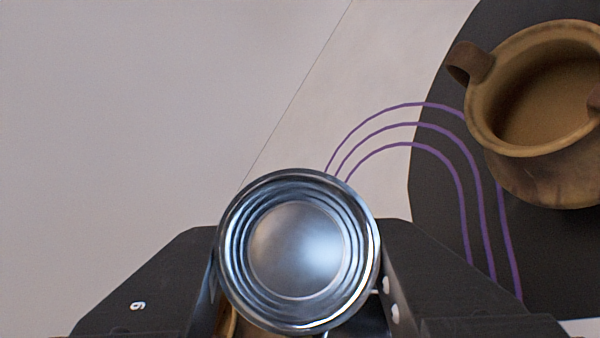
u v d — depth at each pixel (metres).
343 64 0.691
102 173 0.647
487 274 0.400
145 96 0.639
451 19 0.562
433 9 0.593
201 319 0.143
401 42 0.613
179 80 0.655
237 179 0.758
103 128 0.626
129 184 0.672
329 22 0.740
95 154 0.633
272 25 0.695
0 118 0.562
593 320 0.328
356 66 0.665
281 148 0.721
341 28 0.736
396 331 0.149
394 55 0.613
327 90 0.694
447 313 0.129
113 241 0.690
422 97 0.544
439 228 0.455
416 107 0.545
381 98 0.597
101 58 0.595
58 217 0.638
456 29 0.548
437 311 0.130
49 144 0.600
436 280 0.144
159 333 0.116
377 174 0.547
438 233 0.454
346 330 0.380
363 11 0.710
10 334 0.660
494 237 0.410
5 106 0.560
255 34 0.686
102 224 0.672
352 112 0.629
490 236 0.413
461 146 0.475
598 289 0.334
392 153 0.543
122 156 0.652
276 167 0.710
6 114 0.563
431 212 0.470
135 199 0.684
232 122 0.718
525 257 0.382
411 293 0.138
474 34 0.524
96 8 0.572
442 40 0.558
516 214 0.403
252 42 0.689
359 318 0.381
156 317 0.132
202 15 0.639
